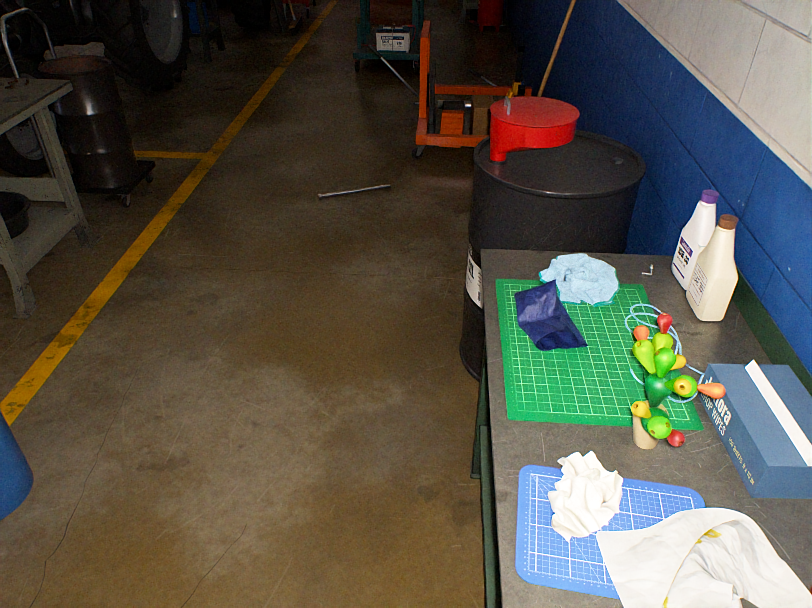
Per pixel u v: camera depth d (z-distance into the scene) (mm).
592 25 3155
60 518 2011
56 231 3042
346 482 2126
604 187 2009
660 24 2144
